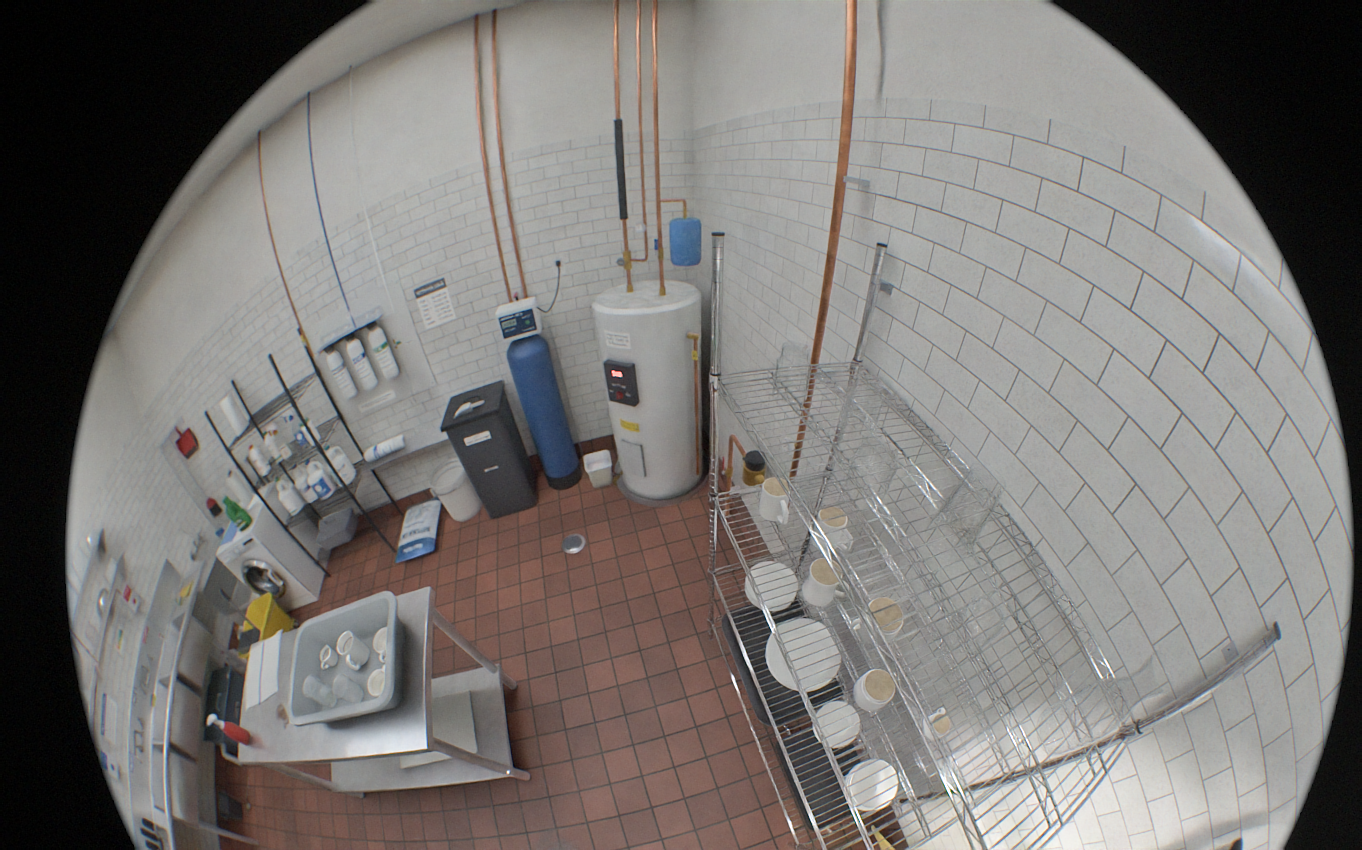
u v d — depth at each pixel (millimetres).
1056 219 306
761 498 1108
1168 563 322
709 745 1690
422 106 639
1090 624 498
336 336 1371
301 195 601
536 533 2420
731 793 1557
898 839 1326
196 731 711
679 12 604
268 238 633
